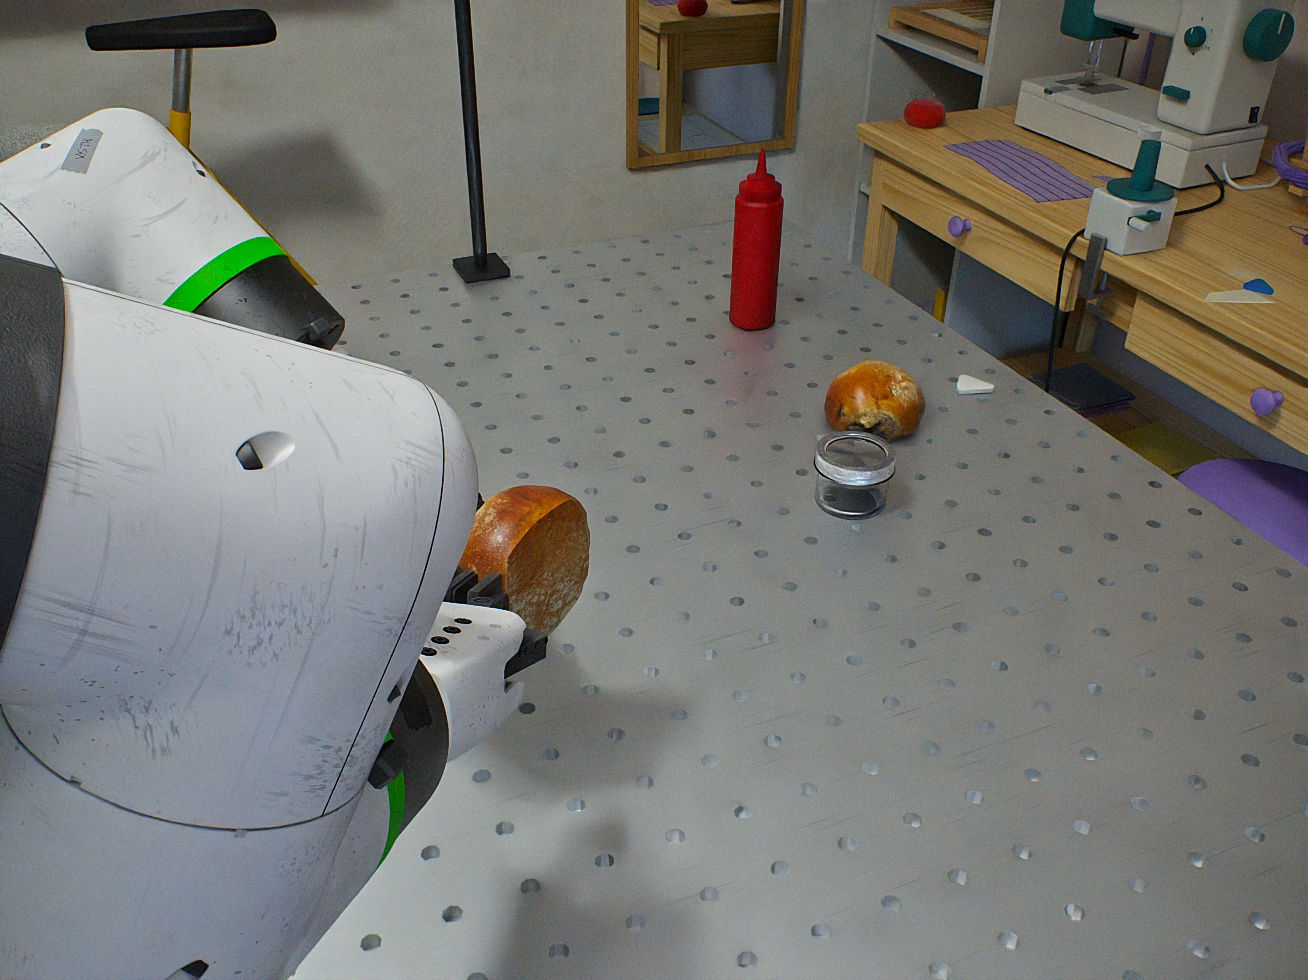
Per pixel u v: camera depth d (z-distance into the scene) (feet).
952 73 8.952
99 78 6.793
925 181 6.784
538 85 7.829
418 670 1.556
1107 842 2.542
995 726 2.832
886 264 7.528
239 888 1.022
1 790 0.994
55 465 0.814
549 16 7.627
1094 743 2.786
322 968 2.270
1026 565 3.382
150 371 0.878
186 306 2.222
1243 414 5.060
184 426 0.875
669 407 4.109
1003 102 7.652
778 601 3.219
